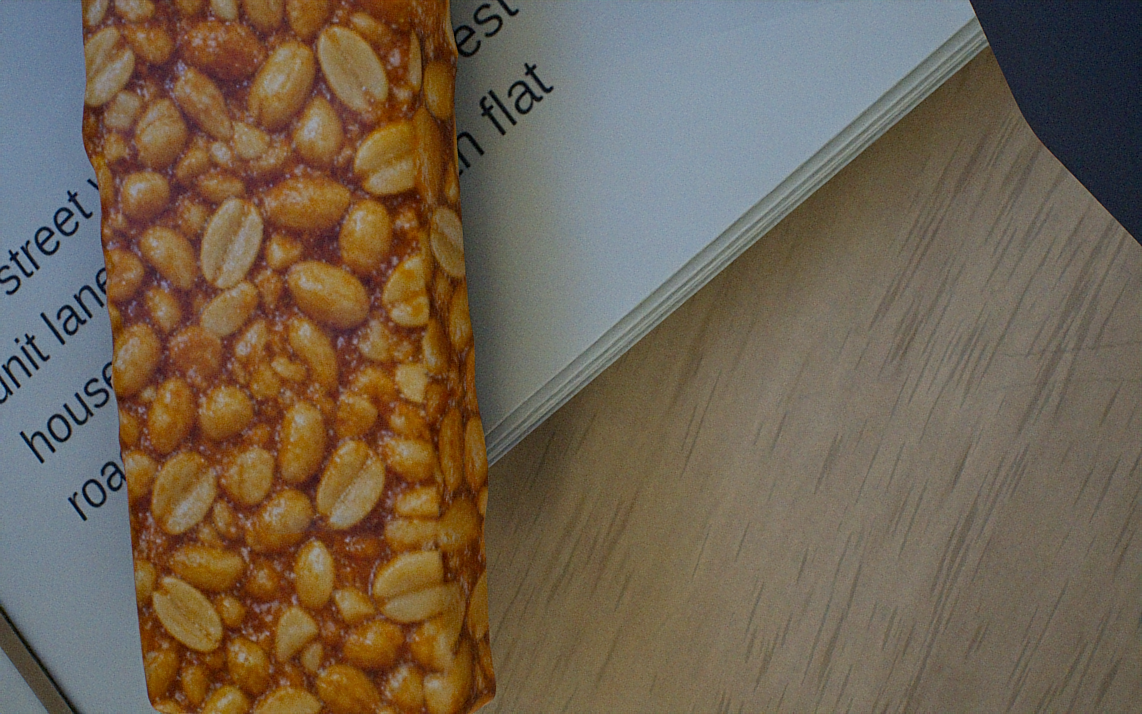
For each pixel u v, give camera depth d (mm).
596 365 289
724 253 280
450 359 282
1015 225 277
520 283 288
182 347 289
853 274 286
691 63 275
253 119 280
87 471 315
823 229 286
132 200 289
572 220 284
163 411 292
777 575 295
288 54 277
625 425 300
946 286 281
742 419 294
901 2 265
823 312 288
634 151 279
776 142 273
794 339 290
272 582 290
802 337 289
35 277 314
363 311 279
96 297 310
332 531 285
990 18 122
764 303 291
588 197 282
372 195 276
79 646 320
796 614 295
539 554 308
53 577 320
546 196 284
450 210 282
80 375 313
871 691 293
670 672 303
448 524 282
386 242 277
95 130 289
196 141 284
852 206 284
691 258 279
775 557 295
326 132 277
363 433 282
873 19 266
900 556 289
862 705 293
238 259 284
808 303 288
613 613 305
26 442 318
